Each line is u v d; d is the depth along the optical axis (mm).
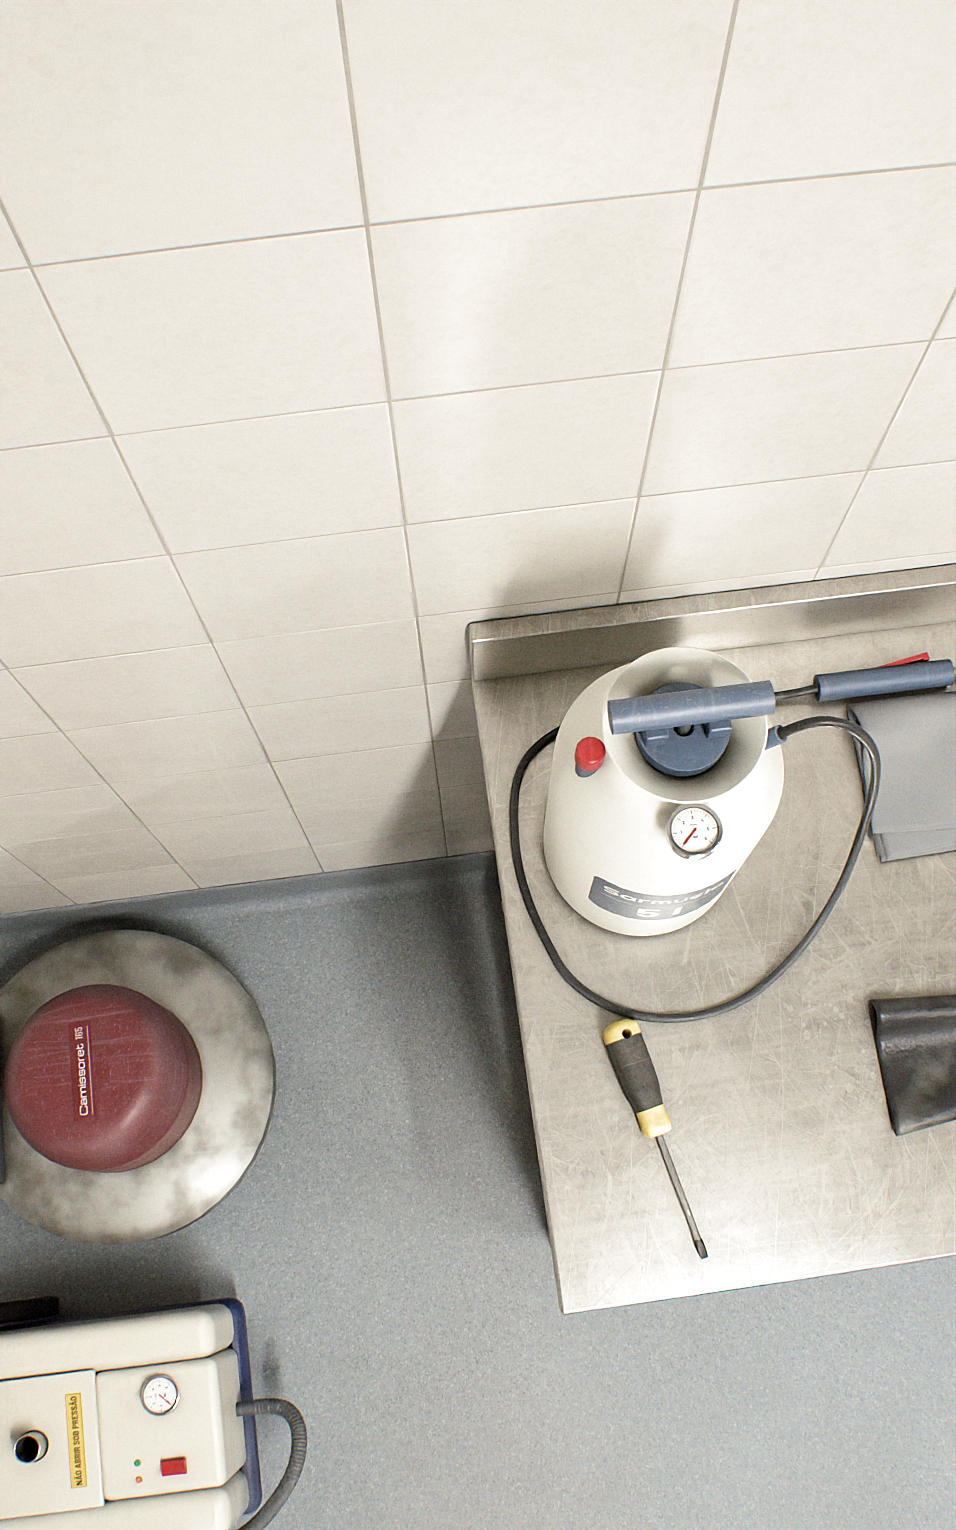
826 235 847
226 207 755
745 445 1080
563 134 737
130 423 939
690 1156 1292
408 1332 2075
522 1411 2045
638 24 672
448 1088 2173
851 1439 2034
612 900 1220
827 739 1402
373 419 976
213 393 919
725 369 974
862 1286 2093
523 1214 2121
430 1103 2166
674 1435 2036
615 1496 2013
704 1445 2032
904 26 694
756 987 1327
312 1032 2196
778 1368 2061
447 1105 2166
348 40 658
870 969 1339
